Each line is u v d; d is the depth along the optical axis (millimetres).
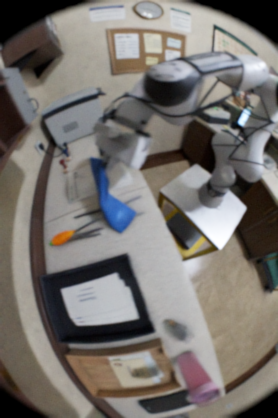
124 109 224
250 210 962
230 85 132
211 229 583
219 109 953
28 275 297
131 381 169
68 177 560
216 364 174
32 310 233
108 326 287
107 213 390
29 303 238
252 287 951
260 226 864
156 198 1532
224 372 438
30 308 230
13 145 152
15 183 339
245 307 862
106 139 303
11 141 165
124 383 162
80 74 541
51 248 410
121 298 324
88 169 569
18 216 336
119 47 373
